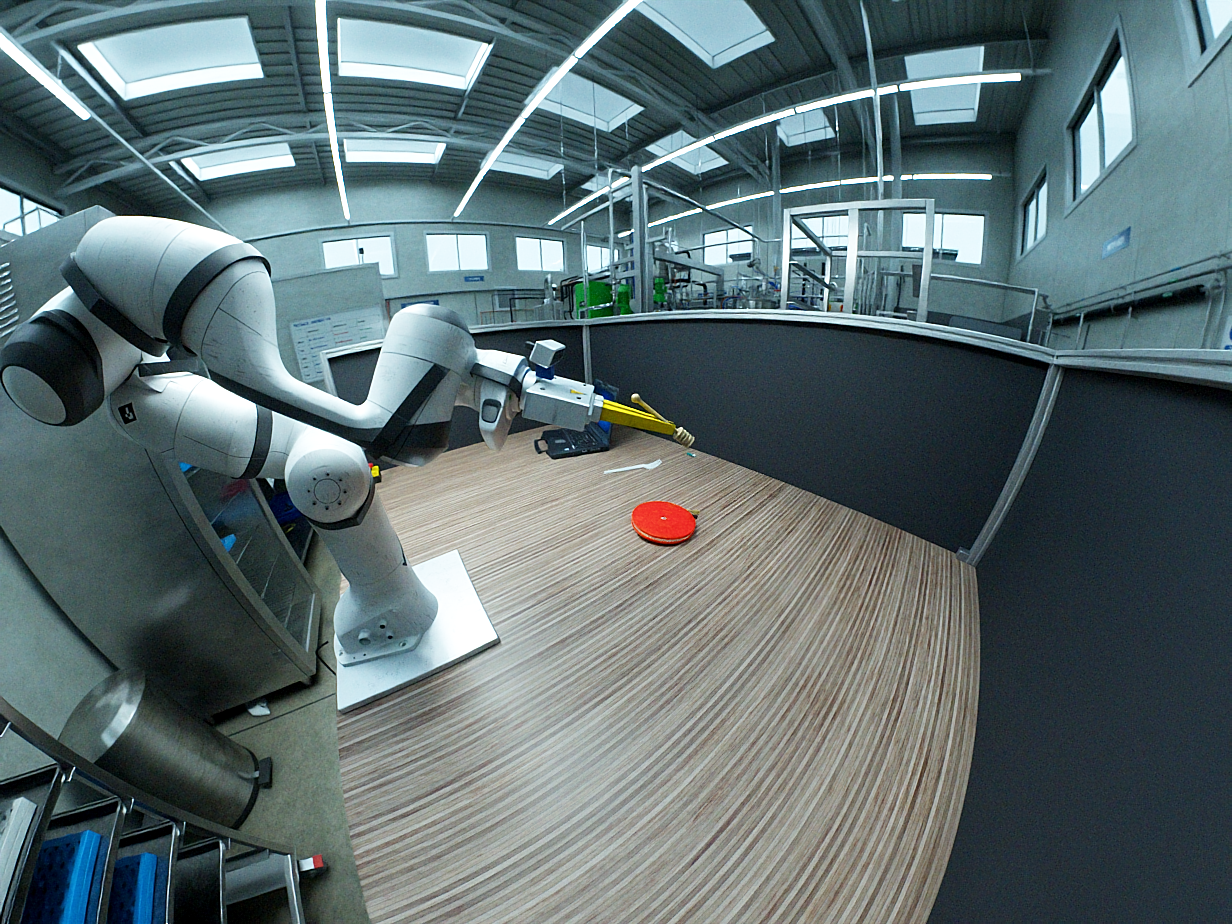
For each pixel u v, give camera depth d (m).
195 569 0.519
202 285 0.108
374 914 0.108
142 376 0.123
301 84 1.532
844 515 0.763
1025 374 0.336
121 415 0.113
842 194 4.752
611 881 0.179
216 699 0.572
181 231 0.084
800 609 0.502
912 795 0.185
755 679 0.394
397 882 0.147
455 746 0.312
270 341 0.181
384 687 0.362
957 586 0.459
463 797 0.253
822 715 0.320
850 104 2.730
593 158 5.644
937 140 2.510
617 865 0.195
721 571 0.618
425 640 0.453
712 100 3.544
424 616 0.475
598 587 0.597
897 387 0.596
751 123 2.958
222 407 0.206
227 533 0.866
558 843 0.216
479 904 0.146
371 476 0.356
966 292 3.654
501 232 7.524
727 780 0.271
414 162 4.767
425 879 0.158
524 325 1.349
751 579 0.588
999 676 0.230
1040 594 0.218
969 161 2.369
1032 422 0.342
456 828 0.218
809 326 0.734
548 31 1.932
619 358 1.452
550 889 0.170
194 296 0.106
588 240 9.333
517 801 0.257
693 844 0.209
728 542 0.704
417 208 5.852
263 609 0.725
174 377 0.159
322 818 0.473
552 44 2.291
